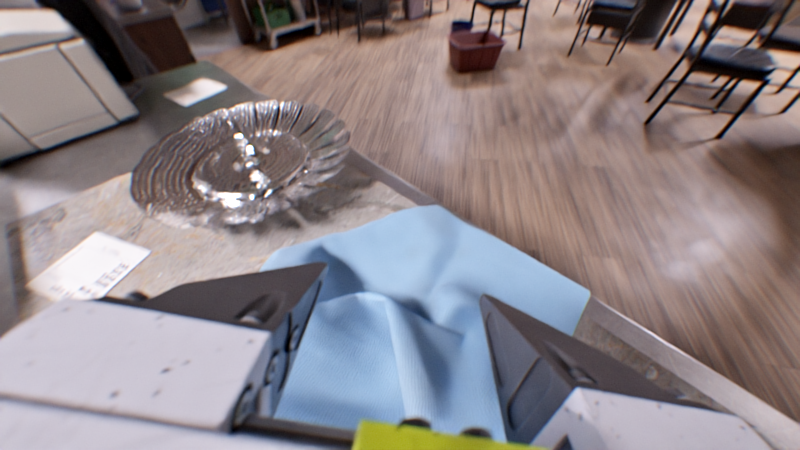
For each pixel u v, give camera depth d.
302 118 0.390
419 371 0.182
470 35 3.011
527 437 0.081
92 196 0.349
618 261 1.444
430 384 0.180
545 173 1.895
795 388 1.066
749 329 1.209
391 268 0.267
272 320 0.071
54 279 0.273
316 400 0.176
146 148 0.414
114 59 0.686
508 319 0.106
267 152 0.344
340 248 0.274
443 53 3.303
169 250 0.292
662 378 0.204
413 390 0.175
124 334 0.056
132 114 0.462
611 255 1.468
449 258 0.273
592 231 1.571
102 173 0.380
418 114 2.435
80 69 0.400
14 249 0.299
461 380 0.197
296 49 3.534
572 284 0.253
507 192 1.789
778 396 1.052
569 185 1.813
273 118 0.394
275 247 0.290
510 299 0.245
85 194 0.352
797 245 1.472
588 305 0.242
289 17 3.816
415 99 2.608
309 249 0.251
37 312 0.252
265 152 0.342
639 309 1.280
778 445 0.178
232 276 0.092
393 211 0.318
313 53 3.427
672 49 3.179
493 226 1.616
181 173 0.328
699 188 1.761
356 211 0.319
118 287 0.266
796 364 1.118
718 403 0.193
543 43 3.412
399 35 3.752
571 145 2.085
